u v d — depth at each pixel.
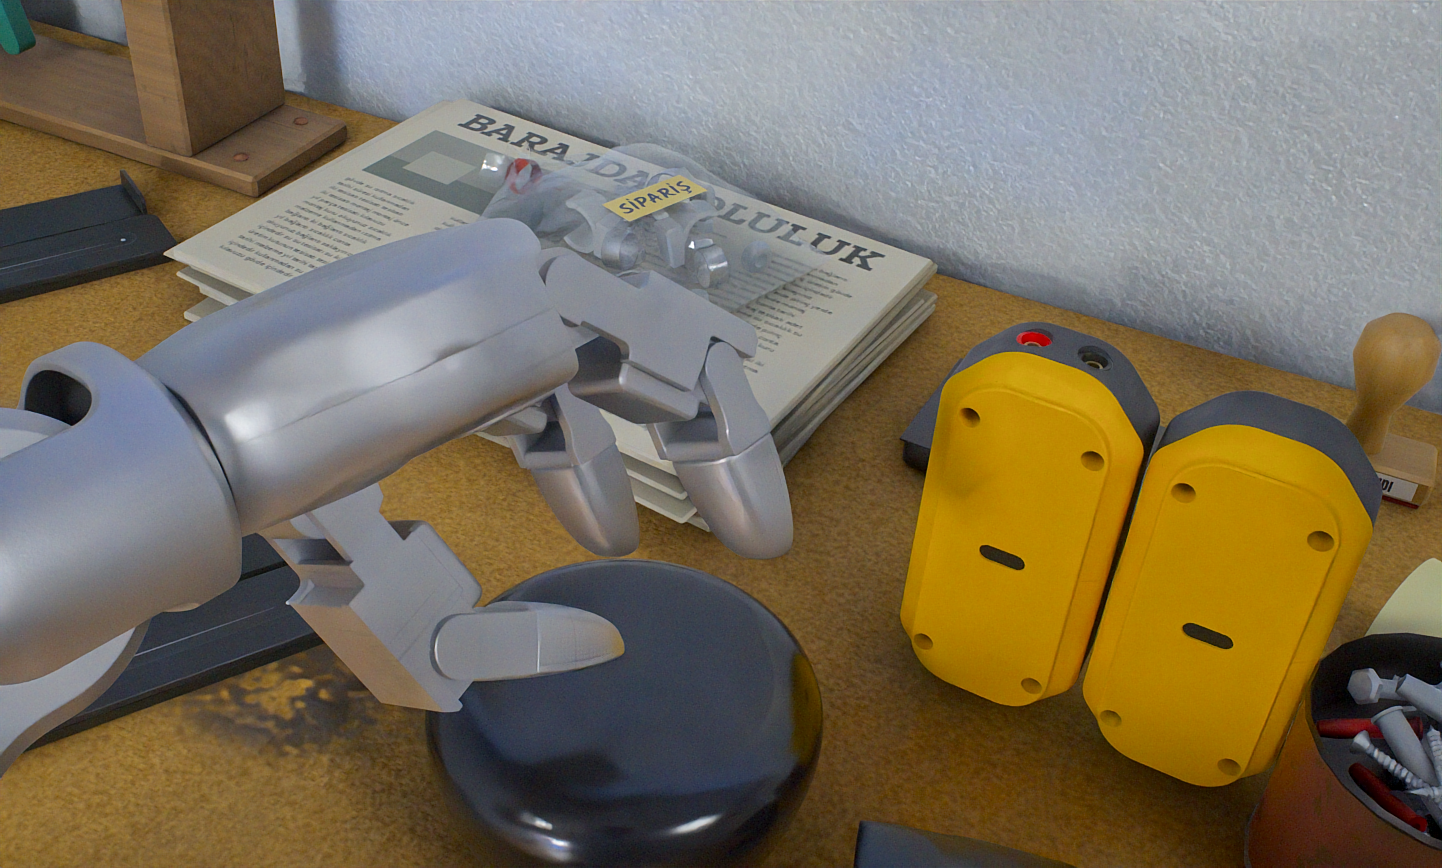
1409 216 0.653
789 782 0.414
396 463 0.292
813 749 0.426
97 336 0.658
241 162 0.770
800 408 0.605
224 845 0.450
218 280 0.667
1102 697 0.484
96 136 0.788
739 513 0.350
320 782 0.471
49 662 0.249
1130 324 0.737
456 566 0.325
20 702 0.250
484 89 0.826
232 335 0.282
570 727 0.415
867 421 0.646
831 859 0.461
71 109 0.805
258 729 0.486
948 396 0.458
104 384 0.264
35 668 0.247
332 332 0.279
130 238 0.711
